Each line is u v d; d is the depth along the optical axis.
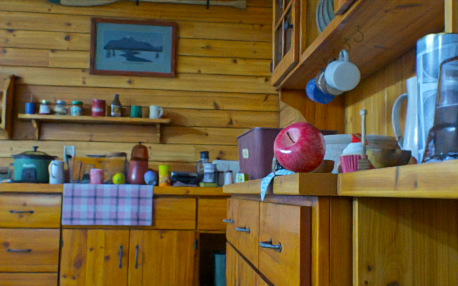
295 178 0.898
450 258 0.863
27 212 3.321
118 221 3.341
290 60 1.997
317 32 1.946
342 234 0.893
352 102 2.331
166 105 4.072
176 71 4.099
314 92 1.824
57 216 3.335
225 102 4.114
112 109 3.939
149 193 3.377
